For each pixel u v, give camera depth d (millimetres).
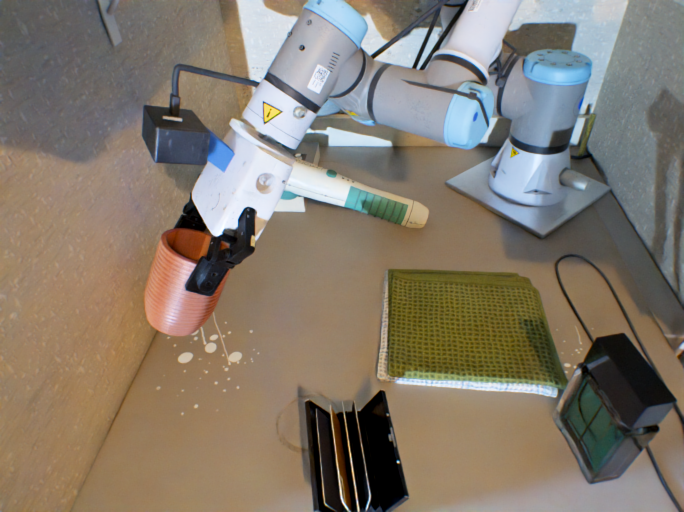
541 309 554
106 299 475
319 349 541
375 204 676
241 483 429
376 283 619
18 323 359
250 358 535
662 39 623
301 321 574
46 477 392
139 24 523
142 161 539
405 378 484
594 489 411
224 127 807
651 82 649
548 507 402
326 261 656
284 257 666
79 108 425
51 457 398
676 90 591
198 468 441
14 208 353
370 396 492
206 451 453
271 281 630
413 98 451
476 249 662
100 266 463
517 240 673
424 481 424
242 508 412
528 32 758
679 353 528
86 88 434
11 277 351
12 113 348
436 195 767
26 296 367
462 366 487
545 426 458
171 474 438
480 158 851
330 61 425
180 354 544
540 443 445
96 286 457
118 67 485
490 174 756
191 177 676
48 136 387
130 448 459
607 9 726
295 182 668
